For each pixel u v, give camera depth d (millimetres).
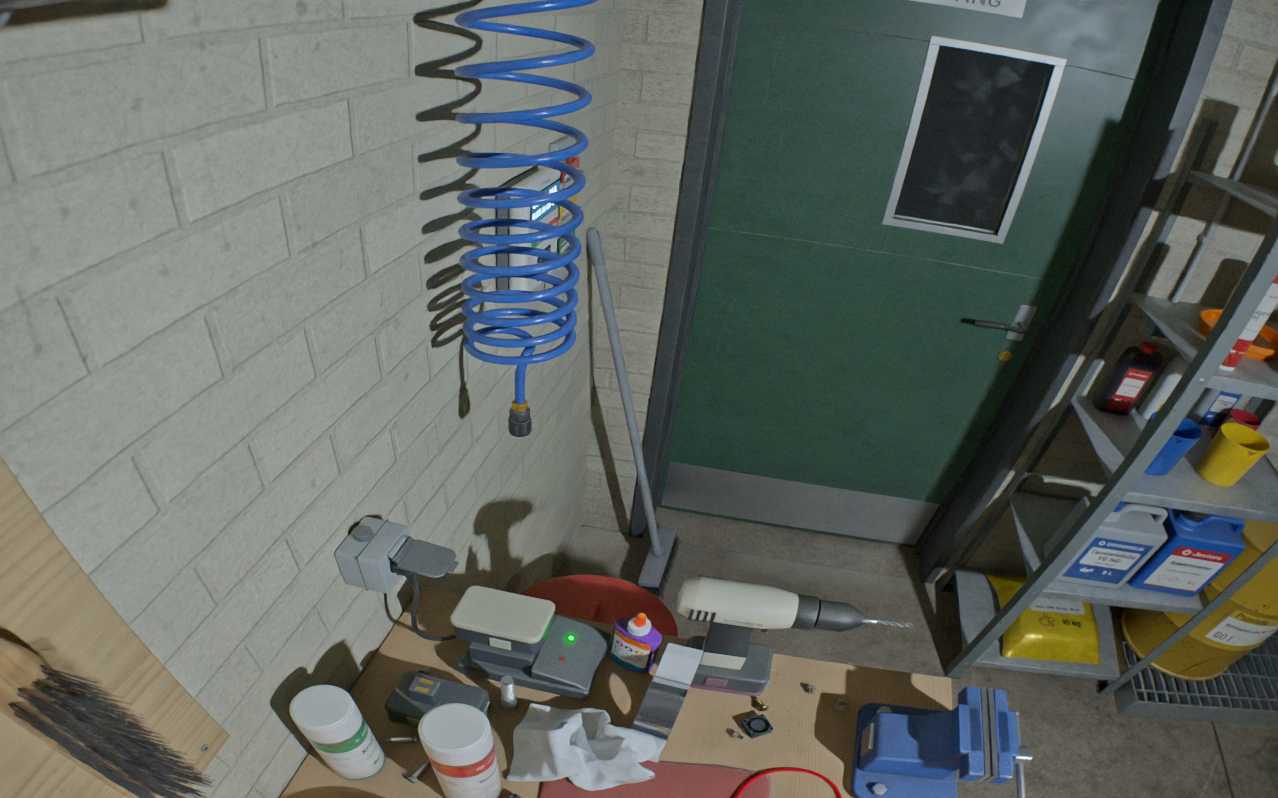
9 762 343
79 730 348
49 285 359
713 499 2362
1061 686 1798
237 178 487
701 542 2321
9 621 346
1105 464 1378
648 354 1856
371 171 659
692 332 1959
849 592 2140
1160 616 1718
